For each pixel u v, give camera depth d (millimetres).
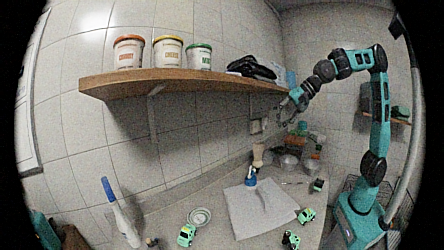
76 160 198
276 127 1220
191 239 301
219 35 580
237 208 404
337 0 472
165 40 242
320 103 1129
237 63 509
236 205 421
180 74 227
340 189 947
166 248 265
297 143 729
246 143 845
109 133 300
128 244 230
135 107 362
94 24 169
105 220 261
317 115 1185
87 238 163
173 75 217
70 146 179
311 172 545
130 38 184
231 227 363
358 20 373
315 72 282
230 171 726
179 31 428
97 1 131
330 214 923
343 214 247
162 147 452
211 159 637
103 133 283
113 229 259
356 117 762
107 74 129
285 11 1129
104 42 227
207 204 484
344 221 223
